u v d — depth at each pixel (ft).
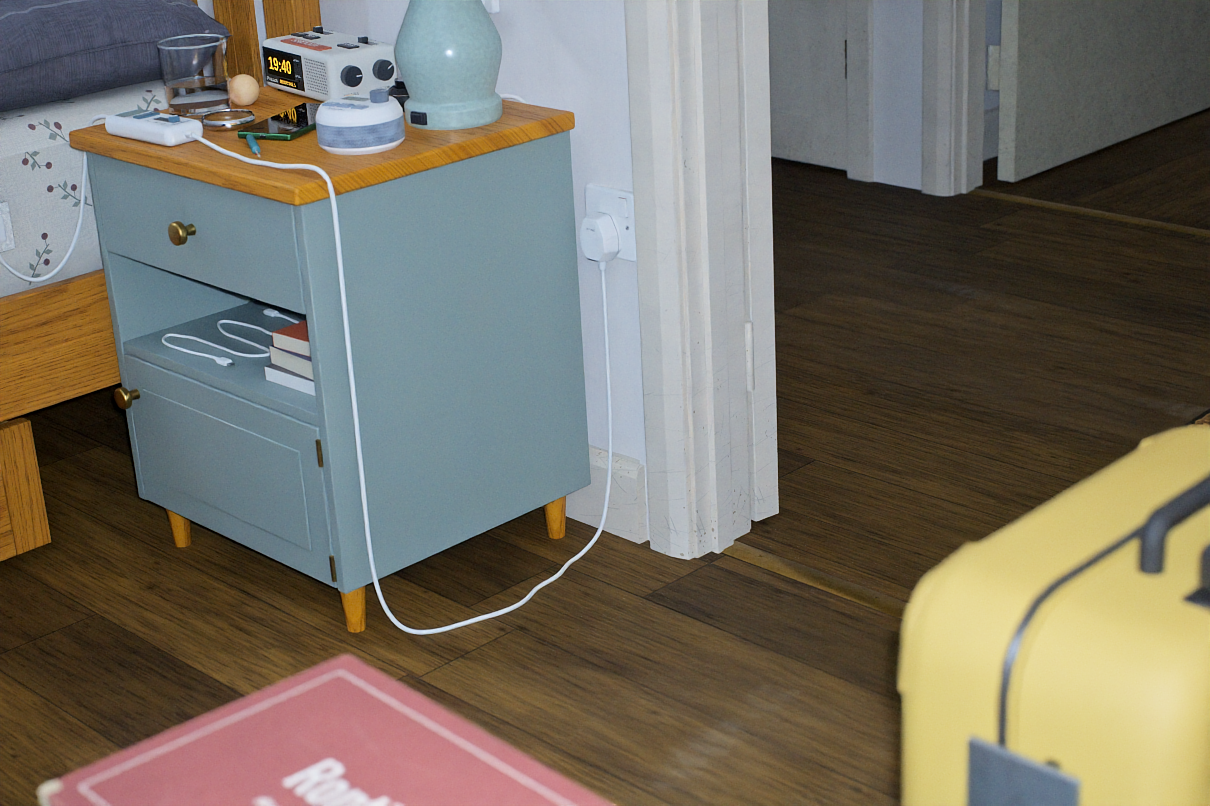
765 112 7.677
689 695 6.996
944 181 12.856
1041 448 8.905
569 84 7.730
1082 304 10.730
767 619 7.503
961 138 12.801
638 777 6.510
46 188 8.050
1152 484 3.984
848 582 7.741
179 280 8.180
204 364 7.738
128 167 7.574
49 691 7.269
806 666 7.148
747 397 8.052
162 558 8.298
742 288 7.836
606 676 7.156
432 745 3.643
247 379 7.551
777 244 12.074
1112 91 13.625
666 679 7.112
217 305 8.346
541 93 7.864
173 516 8.328
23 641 7.654
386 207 7.088
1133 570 3.632
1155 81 14.011
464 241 7.397
